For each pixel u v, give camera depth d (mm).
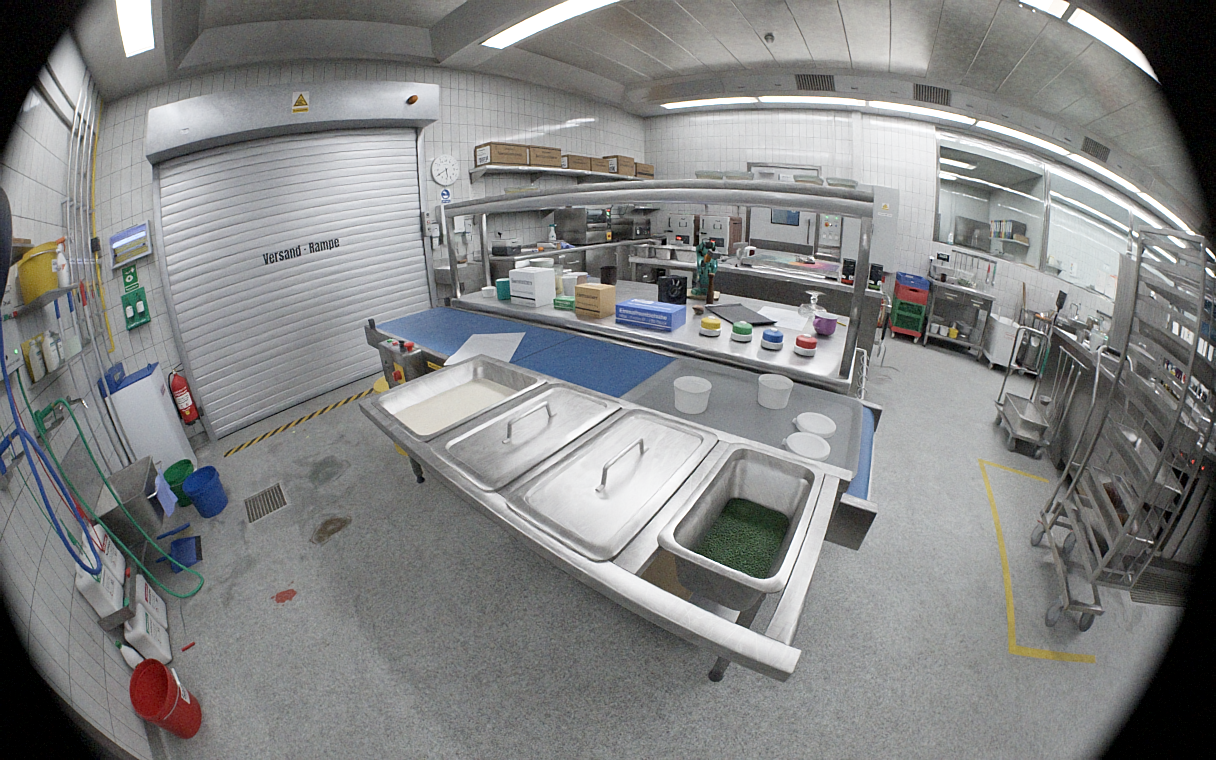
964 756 357
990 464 1651
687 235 5311
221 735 433
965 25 1074
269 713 622
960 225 4894
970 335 3659
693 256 2925
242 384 2289
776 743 697
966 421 2159
